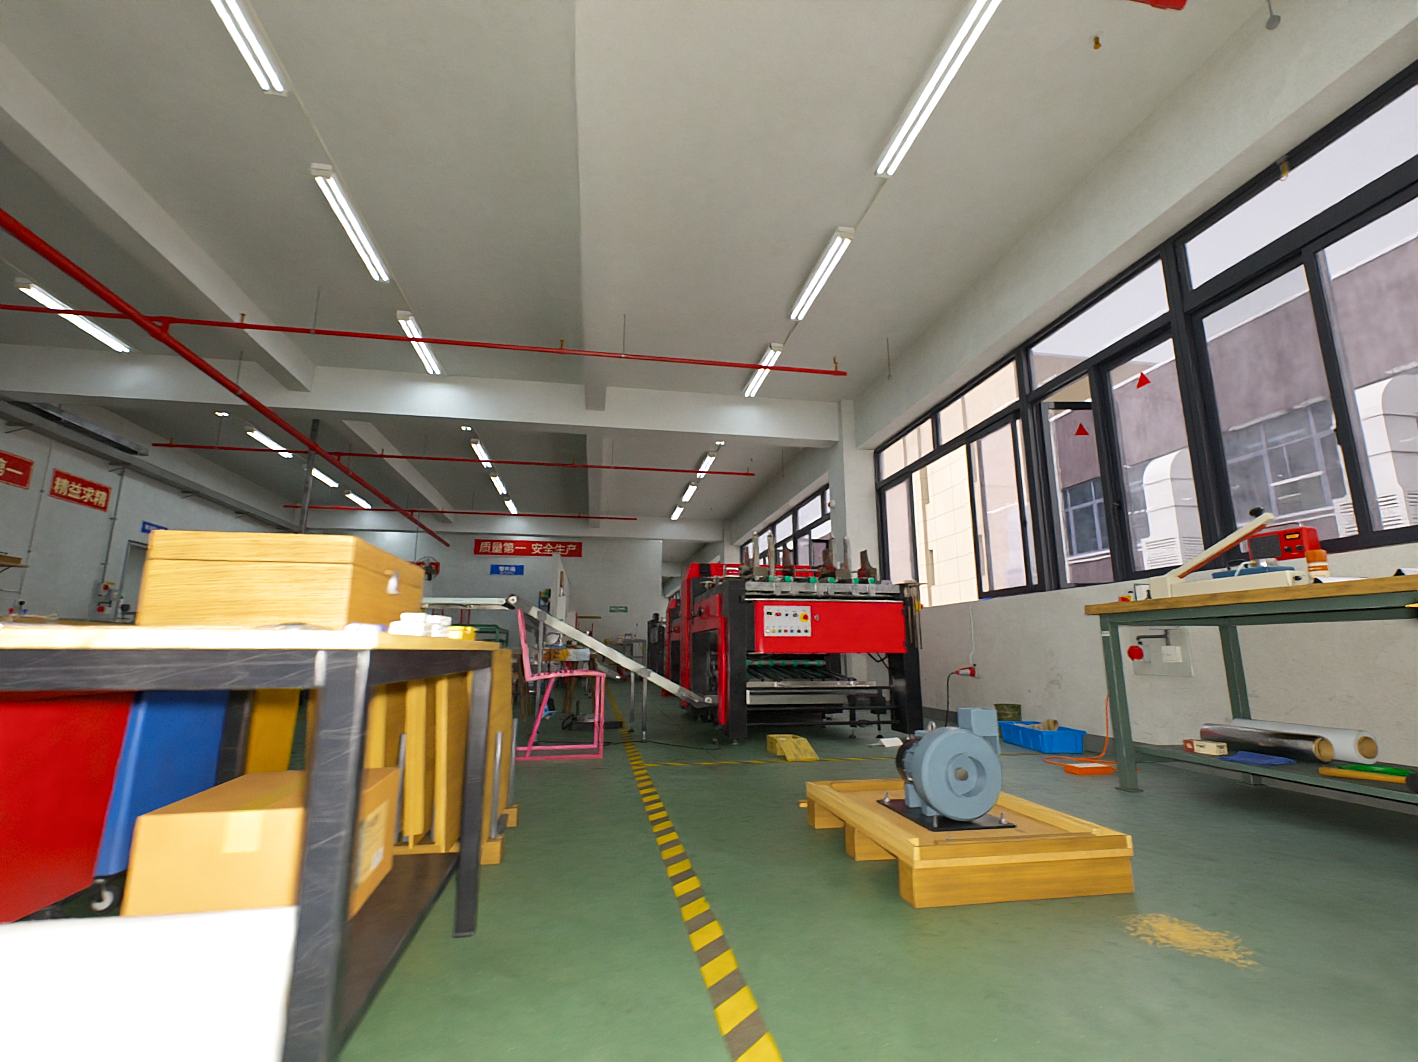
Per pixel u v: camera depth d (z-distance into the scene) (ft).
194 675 2.057
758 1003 3.597
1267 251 10.526
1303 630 9.116
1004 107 11.900
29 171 13.523
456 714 6.126
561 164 13.307
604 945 4.305
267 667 2.098
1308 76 9.306
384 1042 3.234
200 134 12.548
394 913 3.537
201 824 3.107
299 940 1.969
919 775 6.035
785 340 20.812
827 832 7.009
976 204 14.478
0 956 2.089
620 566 51.701
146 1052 2.028
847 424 25.461
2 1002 2.000
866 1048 3.190
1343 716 8.595
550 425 23.996
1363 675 8.388
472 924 4.454
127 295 18.233
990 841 5.179
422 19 10.259
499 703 7.102
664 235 15.572
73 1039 1.996
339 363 22.521
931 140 12.669
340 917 2.014
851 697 14.915
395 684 6.536
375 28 10.408
